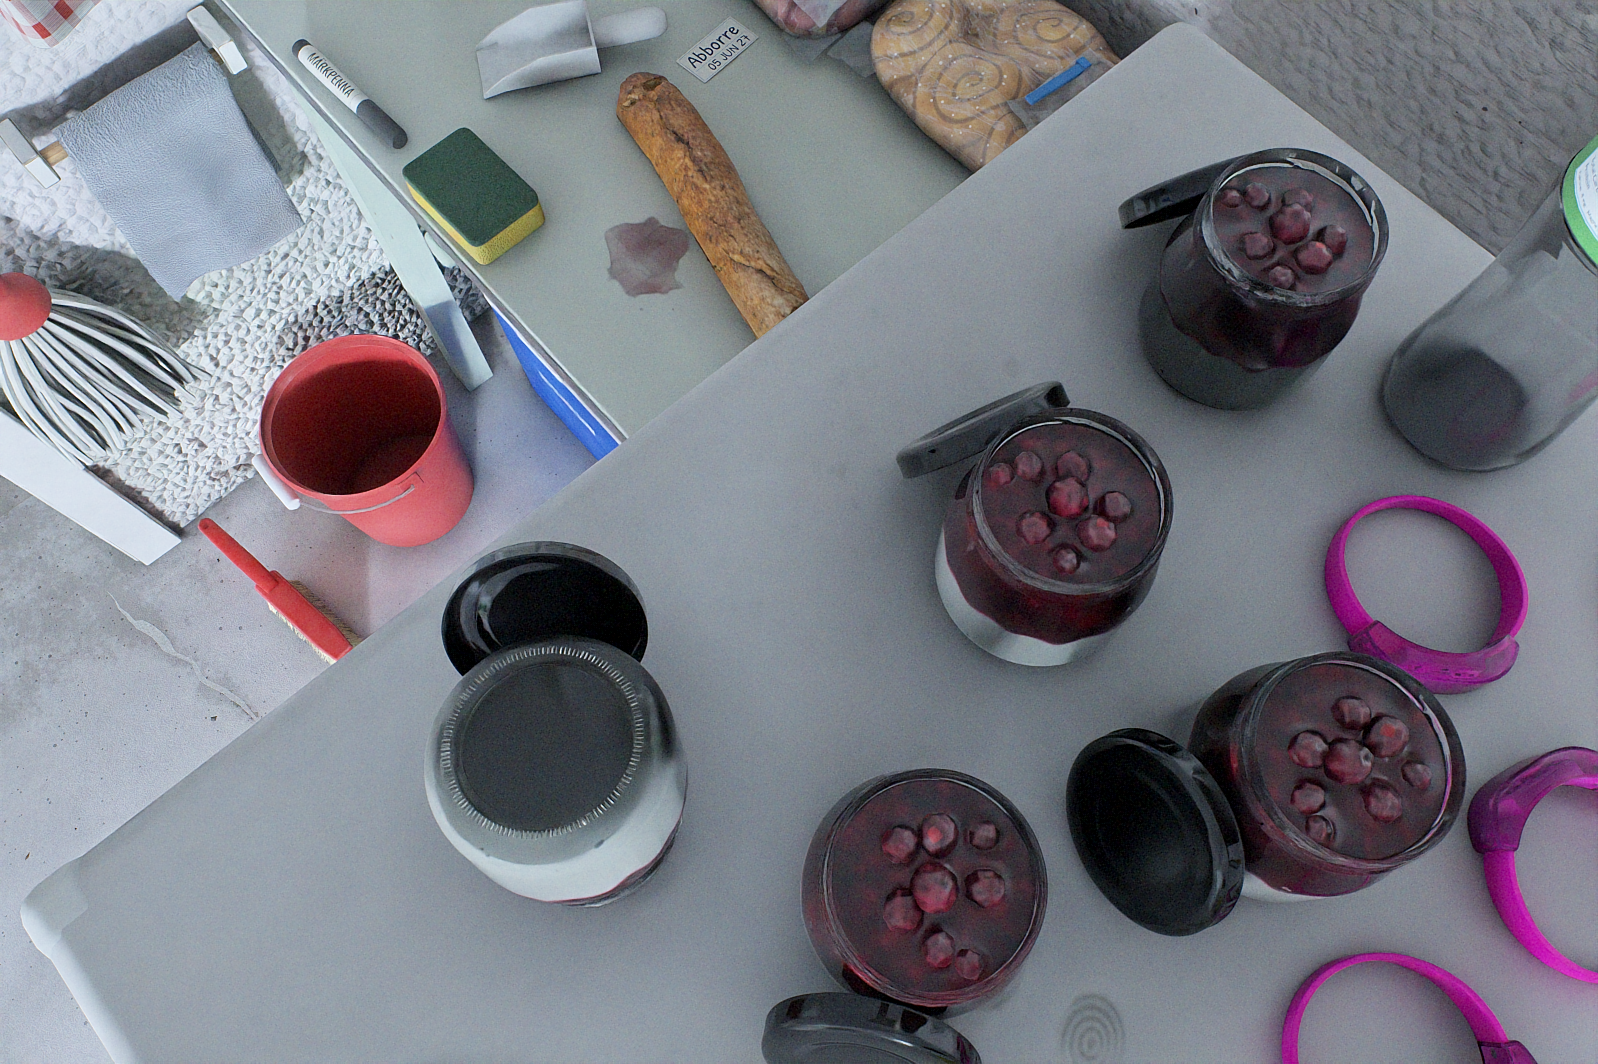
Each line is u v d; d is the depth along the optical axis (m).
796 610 0.447
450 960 0.401
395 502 1.461
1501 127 0.768
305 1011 0.395
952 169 0.932
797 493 0.465
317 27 0.984
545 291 0.890
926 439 0.446
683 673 0.438
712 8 0.992
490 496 1.655
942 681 0.437
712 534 0.458
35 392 1.234
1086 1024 0.394
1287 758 0.351
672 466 0.469
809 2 0.950
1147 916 0.384
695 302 0.887
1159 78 0.540
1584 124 0.722
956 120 0.901
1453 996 0.394
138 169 1.105
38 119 1.079
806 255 0.902
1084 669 0.439
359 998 0.397
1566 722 0.432
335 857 0.414
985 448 0.405
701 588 0.450
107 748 1.525
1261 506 0.463
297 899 0.409
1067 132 0.529
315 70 0.950
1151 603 0.448
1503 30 0.724
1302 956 0.402
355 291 1.537
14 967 1.428
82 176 1.072
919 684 0.437
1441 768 0.351
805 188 0.925
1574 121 0.726
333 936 0.404
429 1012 0.395
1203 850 0.358
